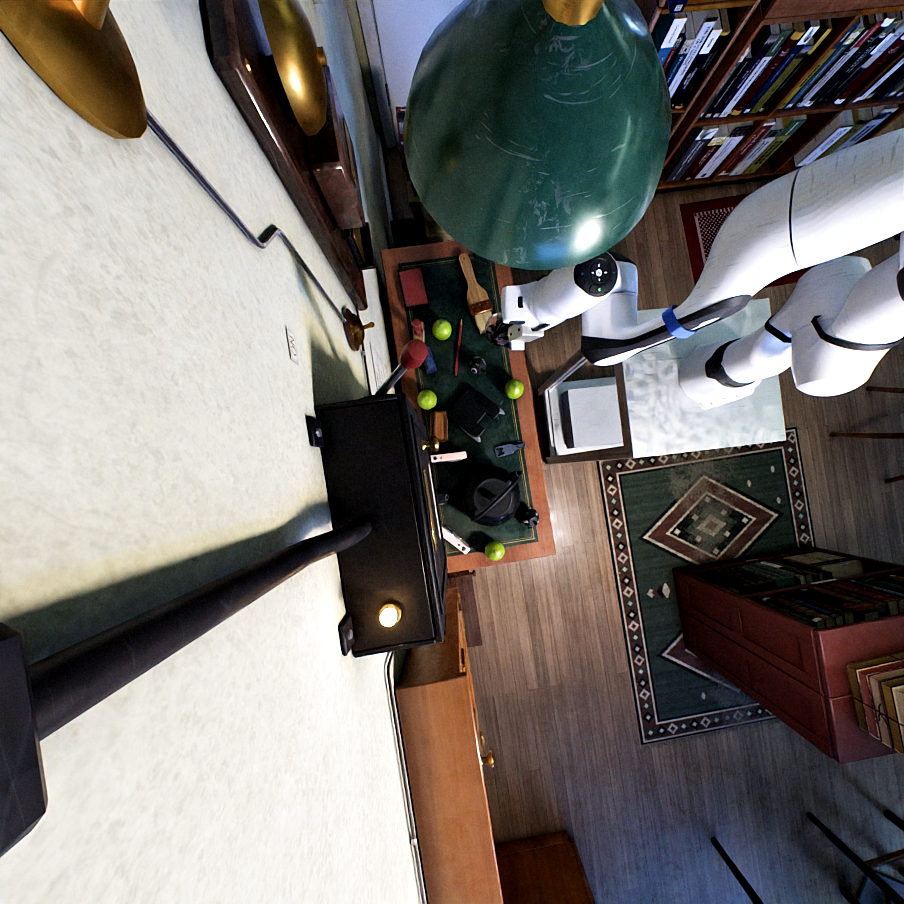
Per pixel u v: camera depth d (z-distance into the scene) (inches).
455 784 18.60
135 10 7.09
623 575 74.90
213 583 5.94
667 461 75.62
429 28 55.82
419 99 7.49
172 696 5.50
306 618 10.25
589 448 69.04
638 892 74.36
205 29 9.75
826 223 14.43
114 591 4.86
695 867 74.95
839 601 52.60
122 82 5.78
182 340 6.95
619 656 74.83
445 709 18.62
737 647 59.82
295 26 10.91
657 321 21.09
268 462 9.49
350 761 11.75
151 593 5.42
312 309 15.10
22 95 4.68
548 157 6.82
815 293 24.68
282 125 12.41
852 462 77.61
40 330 4.45
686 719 75.08
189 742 5.68
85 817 4.12
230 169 9.92
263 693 7.75
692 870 74.91
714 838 74.92
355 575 13.44
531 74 6.28
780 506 76.57
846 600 52.59
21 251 4.38
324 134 14.78
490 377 37.92
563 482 74.80
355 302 23.15
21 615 3.83
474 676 73.47
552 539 38.01
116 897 4.31
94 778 4.27
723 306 18.43
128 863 4.50
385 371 33.02
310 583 10.86
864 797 76.74
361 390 22.06
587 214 7.57
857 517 77.49
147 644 4.30
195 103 8.70
